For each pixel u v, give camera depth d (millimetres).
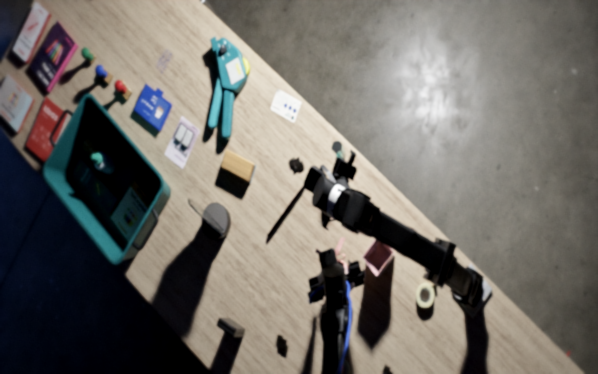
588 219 3130
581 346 3080
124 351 3440
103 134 2534
